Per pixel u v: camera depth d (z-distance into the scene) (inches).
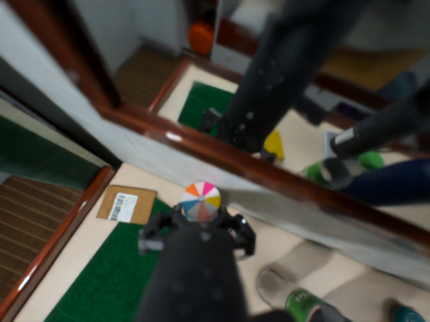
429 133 2.36
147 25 2.53
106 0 2.43
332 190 4.93
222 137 4.63
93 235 13.82
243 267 14.70
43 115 12.16
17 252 38.52
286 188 5.28
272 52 2.20
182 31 2.41
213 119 4.03
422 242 5.17
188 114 4.25
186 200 10.41
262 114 3.27
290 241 16.24
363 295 15.41
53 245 12.12
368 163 3.36
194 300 3.04
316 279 15.29
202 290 3.24
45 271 12.30
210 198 10.59
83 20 2.90
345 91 2.29
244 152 4.91
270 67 2.39
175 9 2.18
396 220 5.08
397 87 2.02
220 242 5.16
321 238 13.48
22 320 11.29
